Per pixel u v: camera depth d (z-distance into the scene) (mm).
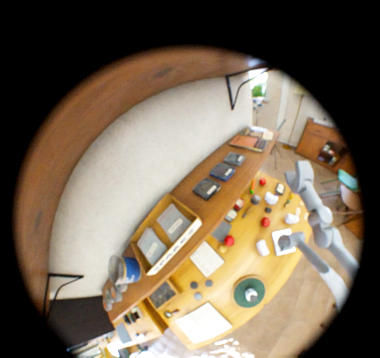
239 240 516
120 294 250
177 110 150
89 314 199
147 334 383
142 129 145
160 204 285
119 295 243
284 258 349
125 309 224
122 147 146
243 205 578
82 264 200
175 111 150
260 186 562
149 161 215
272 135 233
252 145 246
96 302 284
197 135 242
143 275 249
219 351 558
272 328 470
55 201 74
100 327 187
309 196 158
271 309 610
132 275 220
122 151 152
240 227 540
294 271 661
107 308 231
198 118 196
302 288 510
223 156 295
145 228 297
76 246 166
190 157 290
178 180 324
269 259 394
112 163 153
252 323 629
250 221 524
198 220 212
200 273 537
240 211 574
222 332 303
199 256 579
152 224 302
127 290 252
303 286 513
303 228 333
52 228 95
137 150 174
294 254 323
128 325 444
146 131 154
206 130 244
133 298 230
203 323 371
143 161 204
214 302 427
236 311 351
